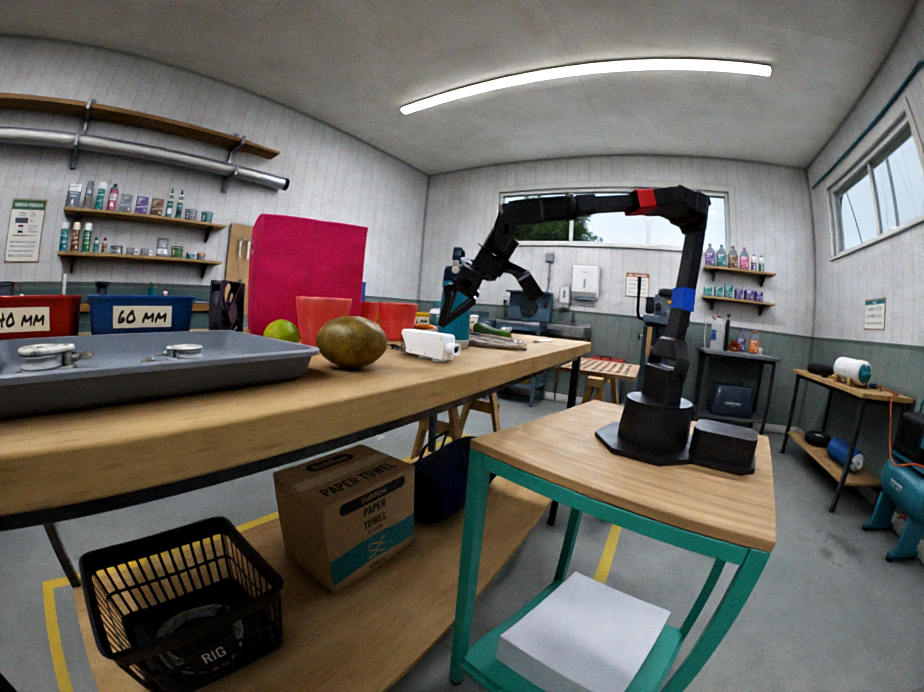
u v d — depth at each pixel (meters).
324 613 0.638
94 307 0.350
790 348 2.535
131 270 1.747
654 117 2.447
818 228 2.168
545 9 1.457
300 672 0.443
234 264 2.538
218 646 0.352
